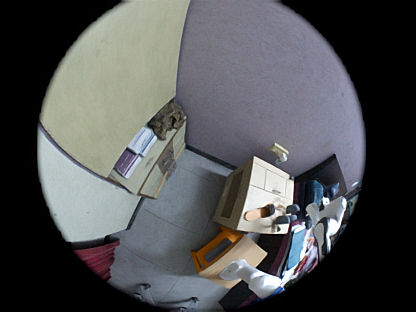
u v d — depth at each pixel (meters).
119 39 0.112
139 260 0.487
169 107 0.686
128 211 0.620
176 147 0.918
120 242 0.541
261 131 0.679
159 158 0.627
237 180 0.845
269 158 0.849
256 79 0.428
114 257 0.369
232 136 0.842
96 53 0.082
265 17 0.116
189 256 0.660
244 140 0.820
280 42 0.198
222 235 0.730
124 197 0.531
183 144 1.098
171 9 0.130
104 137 0.276
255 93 0.495
